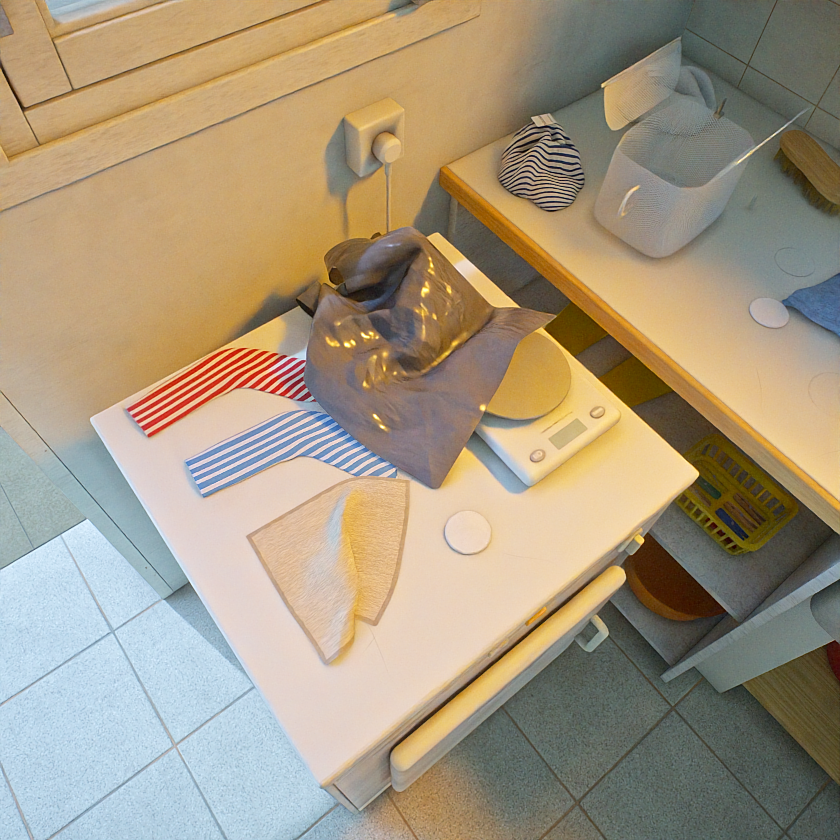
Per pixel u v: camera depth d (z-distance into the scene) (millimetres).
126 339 1000
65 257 845
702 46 1338
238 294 1082
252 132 890
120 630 1601
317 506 857
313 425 915
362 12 868
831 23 1140
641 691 1566
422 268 951
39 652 1569
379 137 979
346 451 896
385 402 900
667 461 908
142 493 861
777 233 1113
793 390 951
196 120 814
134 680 1544
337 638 768
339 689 747
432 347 947
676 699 1560
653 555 1673
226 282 1047
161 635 1598
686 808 1446
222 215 953
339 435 908
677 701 1558
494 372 905
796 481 888
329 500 862
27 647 1574
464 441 880
